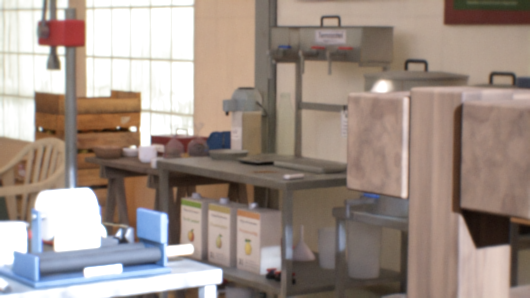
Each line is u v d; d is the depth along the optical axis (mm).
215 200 5455
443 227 1442
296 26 5370
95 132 6894
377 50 5080
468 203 1400
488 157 1373
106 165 6087
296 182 4769
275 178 4845
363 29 5031
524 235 4223
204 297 2978
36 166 6465
